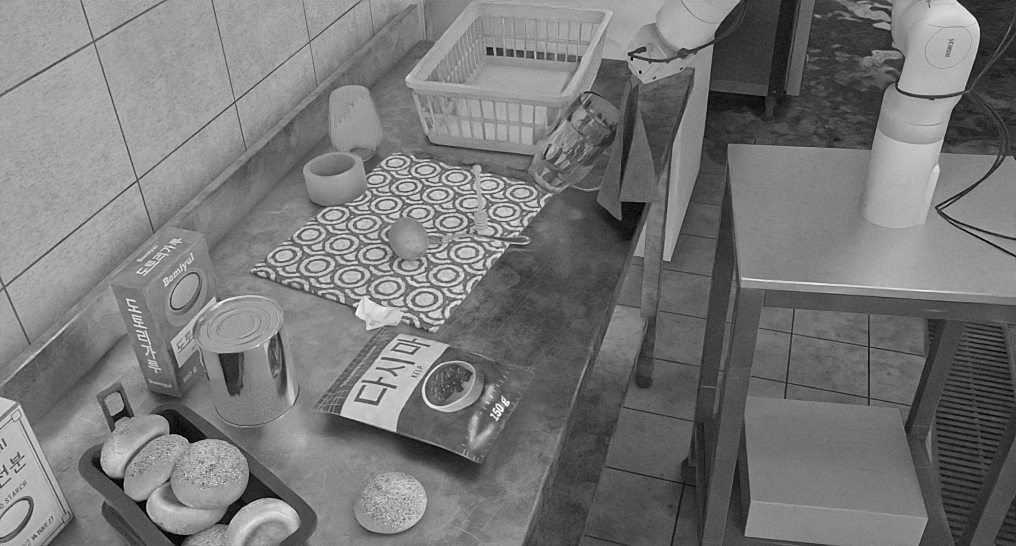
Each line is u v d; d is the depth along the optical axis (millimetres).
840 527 1623
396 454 1027
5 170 1029
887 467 1670
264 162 1473
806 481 1649
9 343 1073
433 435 1007
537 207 1431
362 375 1079
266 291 1280
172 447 896
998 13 4284
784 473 1665
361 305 1229
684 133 2562
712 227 2894
